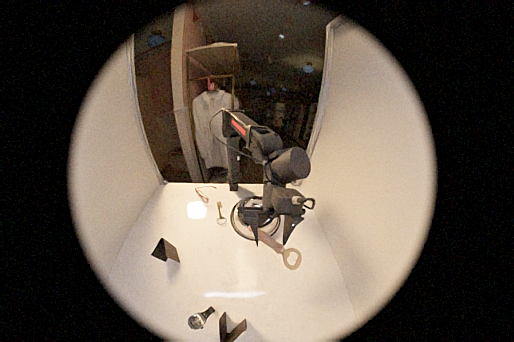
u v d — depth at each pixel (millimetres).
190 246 343
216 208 523
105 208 188
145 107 1246
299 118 4302
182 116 835
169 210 466
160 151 1977
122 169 297
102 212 170
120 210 269
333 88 310
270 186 225
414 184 77
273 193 171
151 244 296
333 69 264
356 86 198
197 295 197
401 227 95
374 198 197
